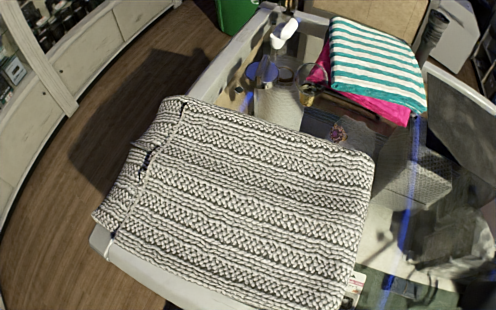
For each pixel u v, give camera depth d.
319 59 0.390
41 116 1.294
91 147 1.432
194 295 0.257
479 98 0.398
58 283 1.025
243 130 0.341
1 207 1.092
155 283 0.264
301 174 0.316
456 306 0.457
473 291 0.212
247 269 0.264
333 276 0.250
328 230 0.266
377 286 0.523
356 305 0.505
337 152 0.312
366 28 0.409
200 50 1.803
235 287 0.244
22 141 1.186
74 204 1.254
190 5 2.165
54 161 1.391
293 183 0.310
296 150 0.327
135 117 1.525
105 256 0.277
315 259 0.264
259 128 0.334
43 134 1.359
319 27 0.494
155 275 0.266
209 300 0.254
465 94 0.415
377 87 0.336
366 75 0.346
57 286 1.016
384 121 1.483
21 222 1.178
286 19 0.467
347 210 0.275
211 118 0.348
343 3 0.980
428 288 0.501
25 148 1.227
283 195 0.295
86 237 1.167
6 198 1.134
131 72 1.729
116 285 1.057
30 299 0.942
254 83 0.385
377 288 0.520
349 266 0.253
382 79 0.343
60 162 1.386
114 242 0.272
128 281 1.072
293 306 0.233
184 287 0.261
